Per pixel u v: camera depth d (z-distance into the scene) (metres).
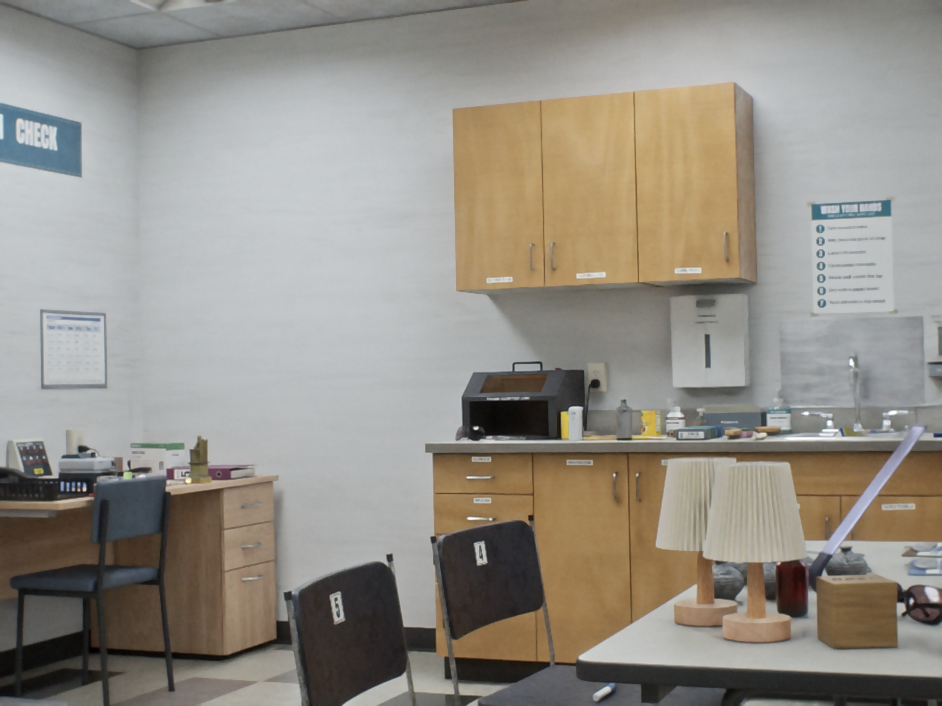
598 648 2.067
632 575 5.250
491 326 6.104
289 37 6.478
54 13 6.096
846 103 5.573
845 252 5.566
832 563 2.608
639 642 2.107
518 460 5.418
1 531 5.583
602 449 5.263
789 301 5.645
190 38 6.596
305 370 6.427
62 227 6.243
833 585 2.015
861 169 5.549
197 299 6.638
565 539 5.346
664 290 5.830
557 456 5.361
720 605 2.244
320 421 6.396
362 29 6.344
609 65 5.926
